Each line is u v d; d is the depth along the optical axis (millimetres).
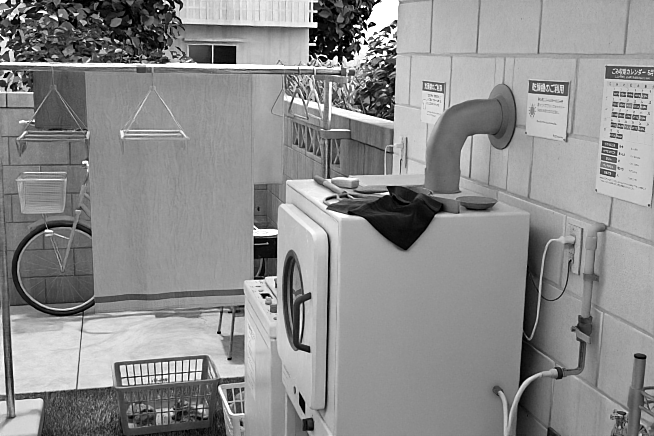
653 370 1832
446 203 2155
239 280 4037
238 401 3971
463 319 2185
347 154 4136
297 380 2376
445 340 2183
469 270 2163
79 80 3926
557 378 2037
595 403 2058
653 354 1831
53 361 4913
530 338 2223
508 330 2225
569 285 2160
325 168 4048
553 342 2247
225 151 3910
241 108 3890
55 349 5111
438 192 2448
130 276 3918
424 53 3111
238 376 4744
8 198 5822
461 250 2147
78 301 6076
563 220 2180
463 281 2165
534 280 2339
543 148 2272
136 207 3856
